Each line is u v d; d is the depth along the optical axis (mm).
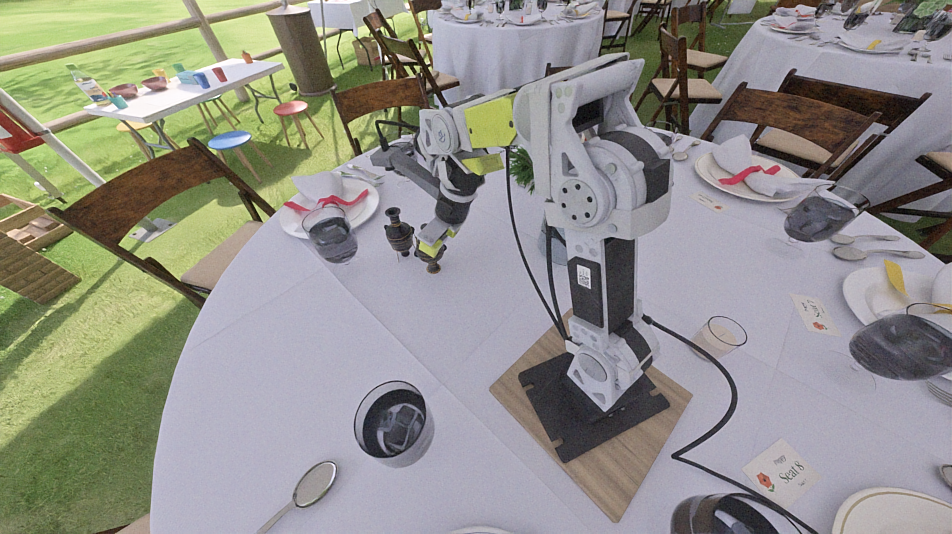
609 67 210
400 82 1449
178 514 369
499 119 265
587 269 269
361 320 548
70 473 1054
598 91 203
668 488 371
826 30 1850
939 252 1606
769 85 1829
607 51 4423
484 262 635
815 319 520
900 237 647
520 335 518
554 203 261
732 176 809
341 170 907
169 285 949
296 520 362
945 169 1371
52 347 1393
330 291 596
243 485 387
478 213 747
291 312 565
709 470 374
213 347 521
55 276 1579
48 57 2180
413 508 366
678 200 757
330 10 3531
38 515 967
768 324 517
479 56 2376
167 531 359
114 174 2448
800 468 380
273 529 357
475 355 496
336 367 490
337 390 465
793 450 393
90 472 1040
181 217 2031
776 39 1778
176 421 441
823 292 558
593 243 253
